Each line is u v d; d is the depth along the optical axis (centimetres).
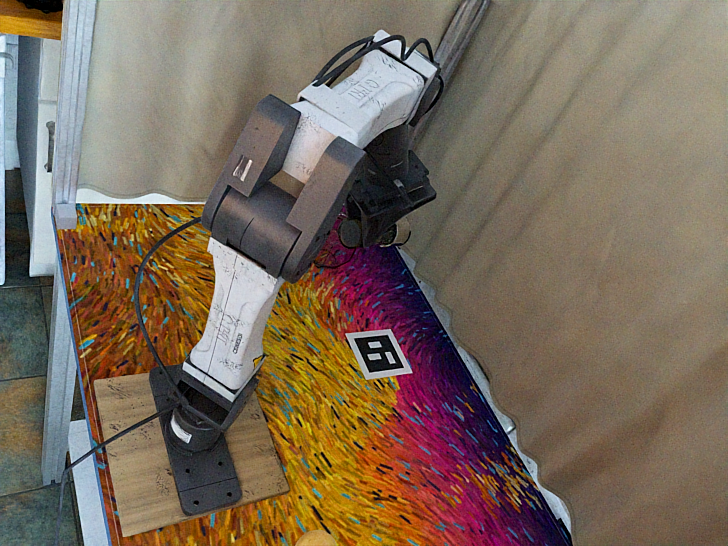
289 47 93.7
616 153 80.3
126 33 81.6
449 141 107.0
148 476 70.8
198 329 89.3
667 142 76.1
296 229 48.1
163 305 89.8
